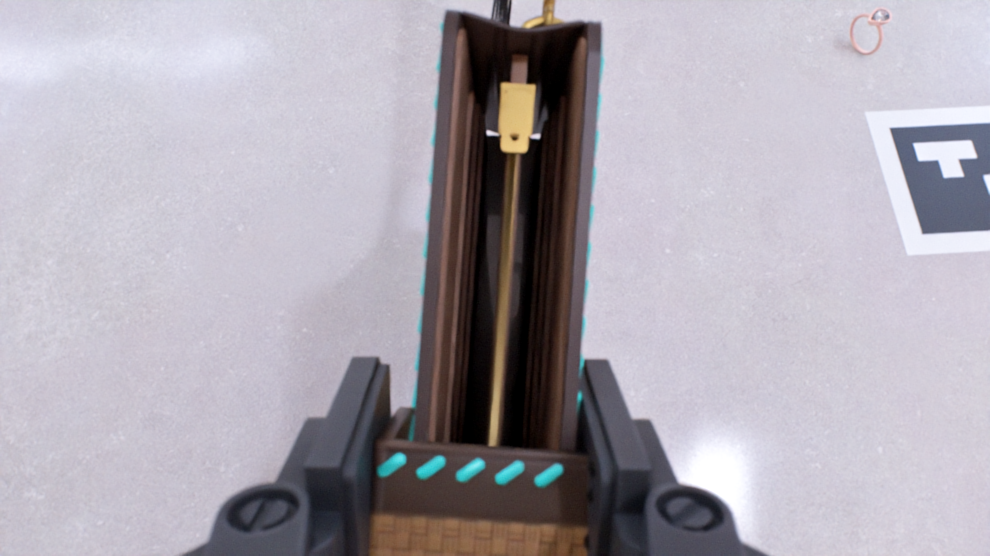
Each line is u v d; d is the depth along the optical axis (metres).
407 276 0.296
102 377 0.277
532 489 0.112
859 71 0.340
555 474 0.112
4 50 0.333
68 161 0.312
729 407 0.278
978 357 0.288
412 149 0.318
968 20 0.353
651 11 0.351
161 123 0.320
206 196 0.307
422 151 0.318
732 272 0.300
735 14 0.351
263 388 0.277
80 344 0.282
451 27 0.117
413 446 0.112
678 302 0.294
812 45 0.345
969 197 0.315
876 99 0.334
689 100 0.332
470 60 0.152
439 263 0.117
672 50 0.342
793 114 0.330
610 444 0.104
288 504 0.095
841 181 0.317
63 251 0.296
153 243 0.298
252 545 0.085
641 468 0.098
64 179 0.309
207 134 0.319
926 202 0.314
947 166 0.321
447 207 0.119
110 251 0.297
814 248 0.305
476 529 0.112
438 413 0.125
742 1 0.354
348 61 0.335
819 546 0.260
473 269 0.170
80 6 0.344
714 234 0.306
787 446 0.273
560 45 0.136
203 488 0.262
